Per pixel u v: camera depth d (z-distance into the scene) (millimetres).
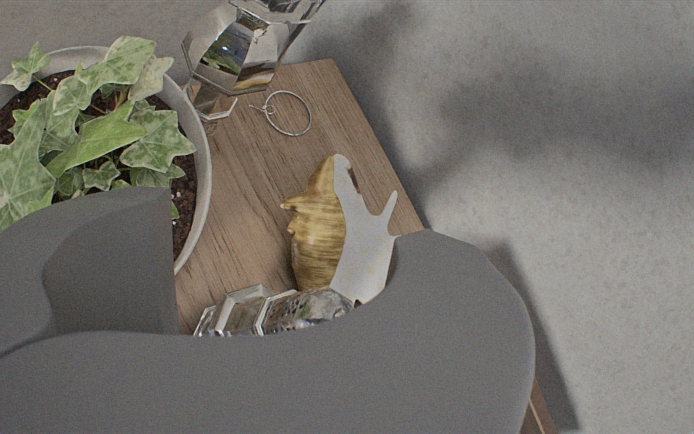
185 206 207
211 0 340
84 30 265
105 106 192
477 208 418
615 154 294
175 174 188
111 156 181
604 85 280
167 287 109
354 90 480
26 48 227
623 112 276
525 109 342
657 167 268
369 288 358
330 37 475
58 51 165
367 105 475
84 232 63
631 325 324
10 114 154
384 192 433
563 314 380
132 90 154
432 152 434
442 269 73
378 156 445
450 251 89
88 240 64
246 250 328
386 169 445
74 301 58
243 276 320
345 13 445
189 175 213
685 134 239
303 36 507
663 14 215
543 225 369
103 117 130
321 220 311
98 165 181
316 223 310
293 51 531
